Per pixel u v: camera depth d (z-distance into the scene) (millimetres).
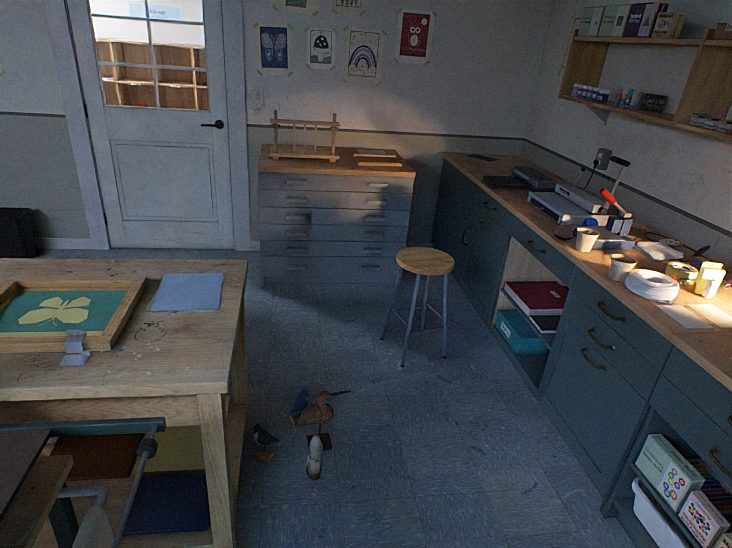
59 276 1570
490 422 2354
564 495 1999
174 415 1289
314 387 2490
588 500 1985
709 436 1417
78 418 1249
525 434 2299
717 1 2126
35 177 3465
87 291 1554
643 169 2566
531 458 2166
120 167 3521
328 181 3096
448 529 1820
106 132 3396
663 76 2430
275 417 2277
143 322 1428
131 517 1549
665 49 2418
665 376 1581
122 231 3739
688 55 2279
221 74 3330
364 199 3187
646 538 1716
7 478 907
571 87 2917
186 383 1203
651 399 1642
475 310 3337
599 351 1914
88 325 1385
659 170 2456
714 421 1401
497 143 3840
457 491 1977
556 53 3393
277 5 3184
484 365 2771
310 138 3614
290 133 3577
